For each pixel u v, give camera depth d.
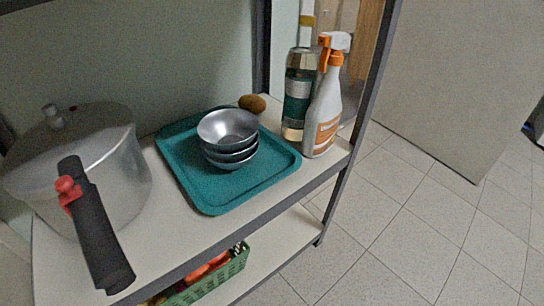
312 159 0.510
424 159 1.249
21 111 0.357
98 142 0.288
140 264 0.316
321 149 0.497
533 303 0.562
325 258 0.814
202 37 0.548
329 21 2.985
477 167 1.036
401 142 1.374
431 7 0.951
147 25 0.448
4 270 0.337
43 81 0.363
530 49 0.655
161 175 0.465
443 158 1.204
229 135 0.482
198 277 0.544
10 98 0.331
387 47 0.370
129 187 0.348
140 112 0.548
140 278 0.299
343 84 2.036
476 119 0.971
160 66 0.520
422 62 1.118
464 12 0.831
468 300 0.632
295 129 0.529
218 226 0.377
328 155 0.521
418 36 1.076
